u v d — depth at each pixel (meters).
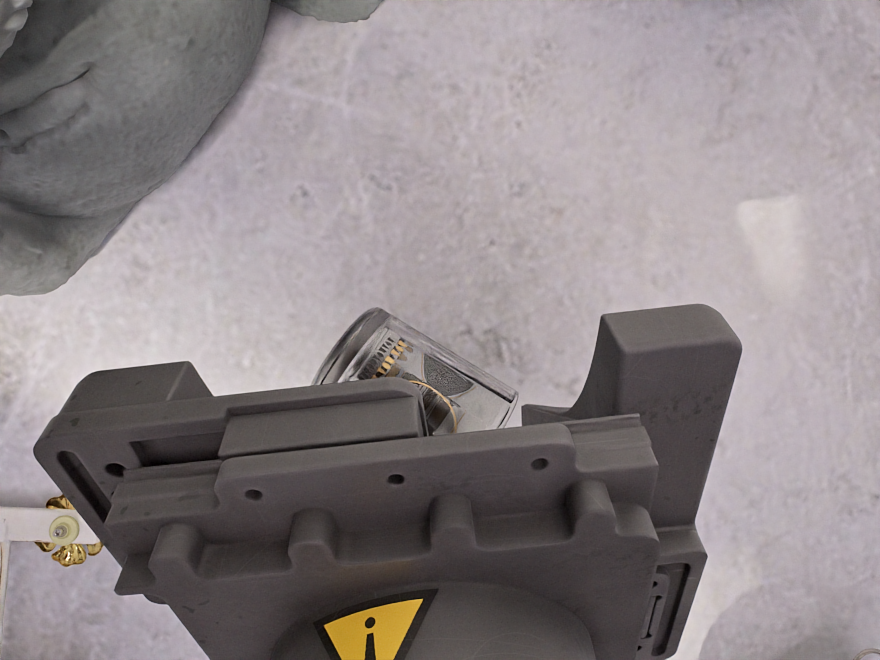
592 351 0.234
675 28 0.231
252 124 0.227
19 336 0.227
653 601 0.131
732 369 0.098
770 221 0.234
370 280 0.230
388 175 0.229
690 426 0.106
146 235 0.227
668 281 0.234
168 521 0.085
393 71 0.228
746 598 0.239
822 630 0.240
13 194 0.175
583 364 0.234
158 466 0.092
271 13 0.226
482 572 0.088
